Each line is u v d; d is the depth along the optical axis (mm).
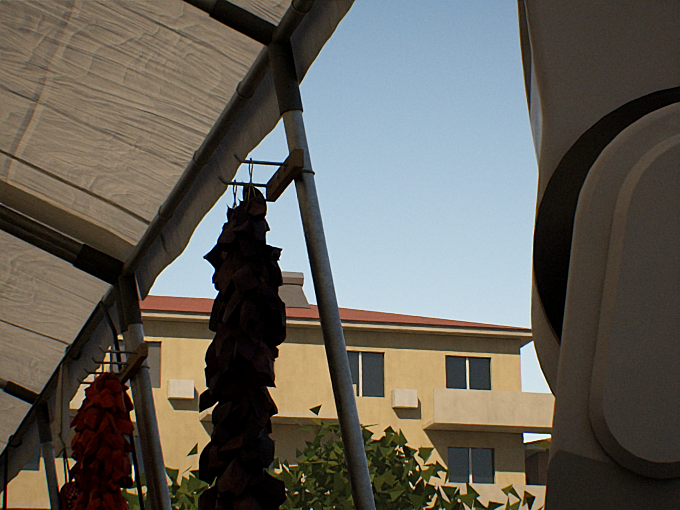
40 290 6527
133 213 5563
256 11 4149
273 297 3892
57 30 4586
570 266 781
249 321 3863
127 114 4885
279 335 3922
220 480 3799
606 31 846
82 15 4467
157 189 5308
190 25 4329
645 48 843
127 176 5305
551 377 888
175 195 5158
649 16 846
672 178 775
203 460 3998
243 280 3871
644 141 789
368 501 3923
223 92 4574
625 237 770
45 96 4963
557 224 806
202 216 5086
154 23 4382
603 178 786
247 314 3852
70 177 5493
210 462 3937
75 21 4509
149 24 4396
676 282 764
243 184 3990
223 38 4325
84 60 4673
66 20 4522
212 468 3945
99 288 6291
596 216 783
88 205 5661
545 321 817
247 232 3919
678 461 746
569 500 762
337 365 3980
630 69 841
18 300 6689
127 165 5229
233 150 4732
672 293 763
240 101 4461
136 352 5694
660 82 838
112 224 5728
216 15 4114
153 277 5763
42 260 6246
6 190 5833
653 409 752
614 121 820
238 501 3778
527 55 945
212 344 4053
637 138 790
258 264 3930
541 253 810
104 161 5259
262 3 4105
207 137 4747
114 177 5351
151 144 5027
